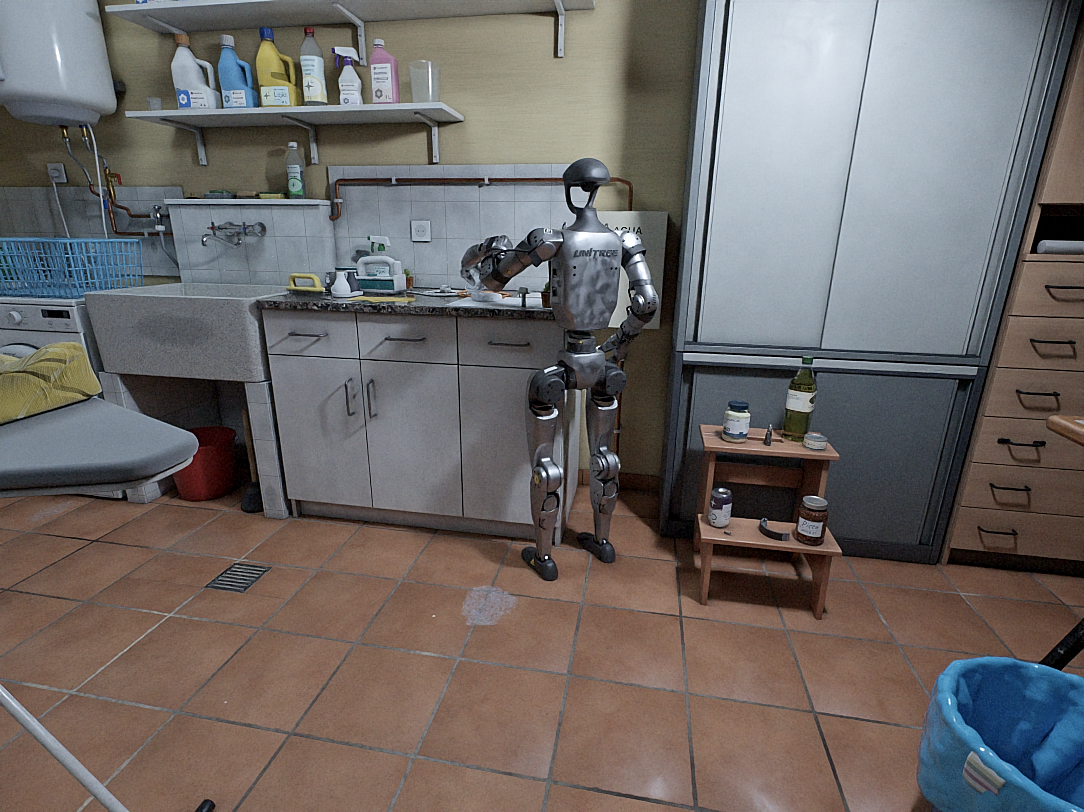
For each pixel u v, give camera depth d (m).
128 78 2.432
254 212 2.399
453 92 2.204
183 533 2.132
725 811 1.129
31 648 1.540
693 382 1.978
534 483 1.825
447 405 1.968
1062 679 1.081
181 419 2.507
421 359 1.935
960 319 1.746
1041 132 1.567
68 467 0.578
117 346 2.138
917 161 1.645
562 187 2.223
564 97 2.136
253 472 2.299
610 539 2.129
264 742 1.267
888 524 1.979
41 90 2.099
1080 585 1.883
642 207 2.199
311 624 1.649
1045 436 1.787
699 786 1.179
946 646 1.593
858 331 1.811
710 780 1.192
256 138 2.405
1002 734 1.137
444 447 2.020
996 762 0.901
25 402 0.708
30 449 0.617
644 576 1.901
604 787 1.174
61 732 1.285
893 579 1.902
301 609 1.713
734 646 1.582
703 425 1.949
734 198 1.781
